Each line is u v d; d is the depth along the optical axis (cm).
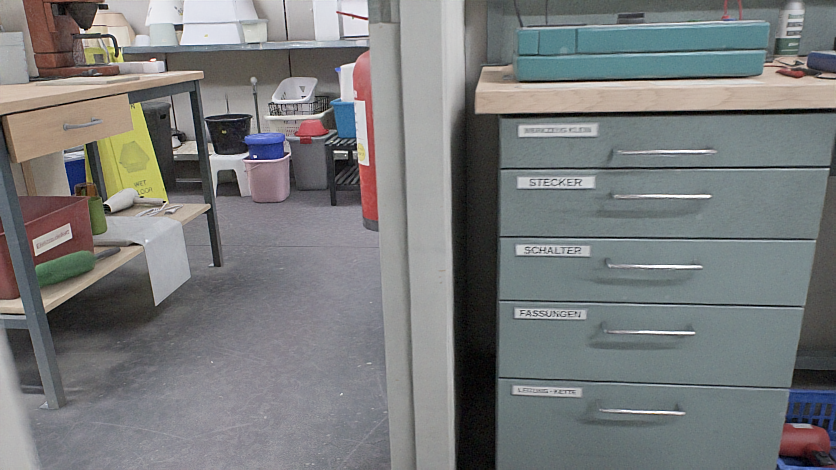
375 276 265.7
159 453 157.4
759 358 113.5
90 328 226.6
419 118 95.0
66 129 176.1
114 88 198.3
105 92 193.7
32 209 211.4
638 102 100.9
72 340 218.0
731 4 157.9
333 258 288.4
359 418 168.9
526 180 108.2
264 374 192.3
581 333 116.1
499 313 116.9
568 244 110.9
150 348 210.6
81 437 164.7
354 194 399.6
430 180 97.8
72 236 200.5
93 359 204.6
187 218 252.3
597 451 123.7
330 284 258.9
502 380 121.2
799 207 104.2
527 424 123.7
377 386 183.8
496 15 162.2
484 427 163.4
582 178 106.9
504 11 164.8
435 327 105.8
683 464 122.3
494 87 106.9
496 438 127.7
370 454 154.5
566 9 162.9
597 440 122.9
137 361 202.4
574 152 105.9
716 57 106.6
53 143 171.6
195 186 434.6
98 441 162.9
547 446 124.7
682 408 116.2
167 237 236.1
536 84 109.8
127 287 262.7
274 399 179.0
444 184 97.8
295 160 405.3
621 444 122.5
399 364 110.3
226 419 170.4
